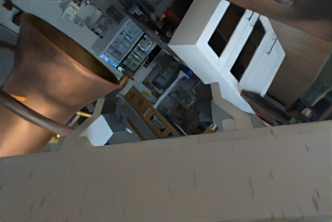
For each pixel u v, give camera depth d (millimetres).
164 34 3352
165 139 105
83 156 106
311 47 2082
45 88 342
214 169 89
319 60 2167
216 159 92
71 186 96
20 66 340
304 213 73
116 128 148
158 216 81
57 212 90
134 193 89
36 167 107
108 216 85
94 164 102
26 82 343
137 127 6723
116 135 4997
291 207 75
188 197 84
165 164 95
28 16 364
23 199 97
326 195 75
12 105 282
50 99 356
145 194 88
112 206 87
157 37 3147
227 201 80
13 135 367
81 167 102
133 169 96
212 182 86
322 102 2508
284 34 2230
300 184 79
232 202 79
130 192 89
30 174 105
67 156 108
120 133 5278
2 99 279
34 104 355
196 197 83
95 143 140
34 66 329
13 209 94
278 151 89
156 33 2934
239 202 79
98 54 6688
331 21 510
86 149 110
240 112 117
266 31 2251
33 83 341
